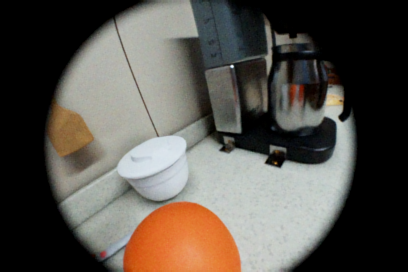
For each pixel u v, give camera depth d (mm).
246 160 289
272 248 141
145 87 289
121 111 266
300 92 213
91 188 237
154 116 318
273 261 128
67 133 175
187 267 70
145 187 196
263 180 232
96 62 214
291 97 225
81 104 214
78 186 233
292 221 160
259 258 136
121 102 262
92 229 215
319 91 205
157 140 235
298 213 167
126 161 216
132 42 247
